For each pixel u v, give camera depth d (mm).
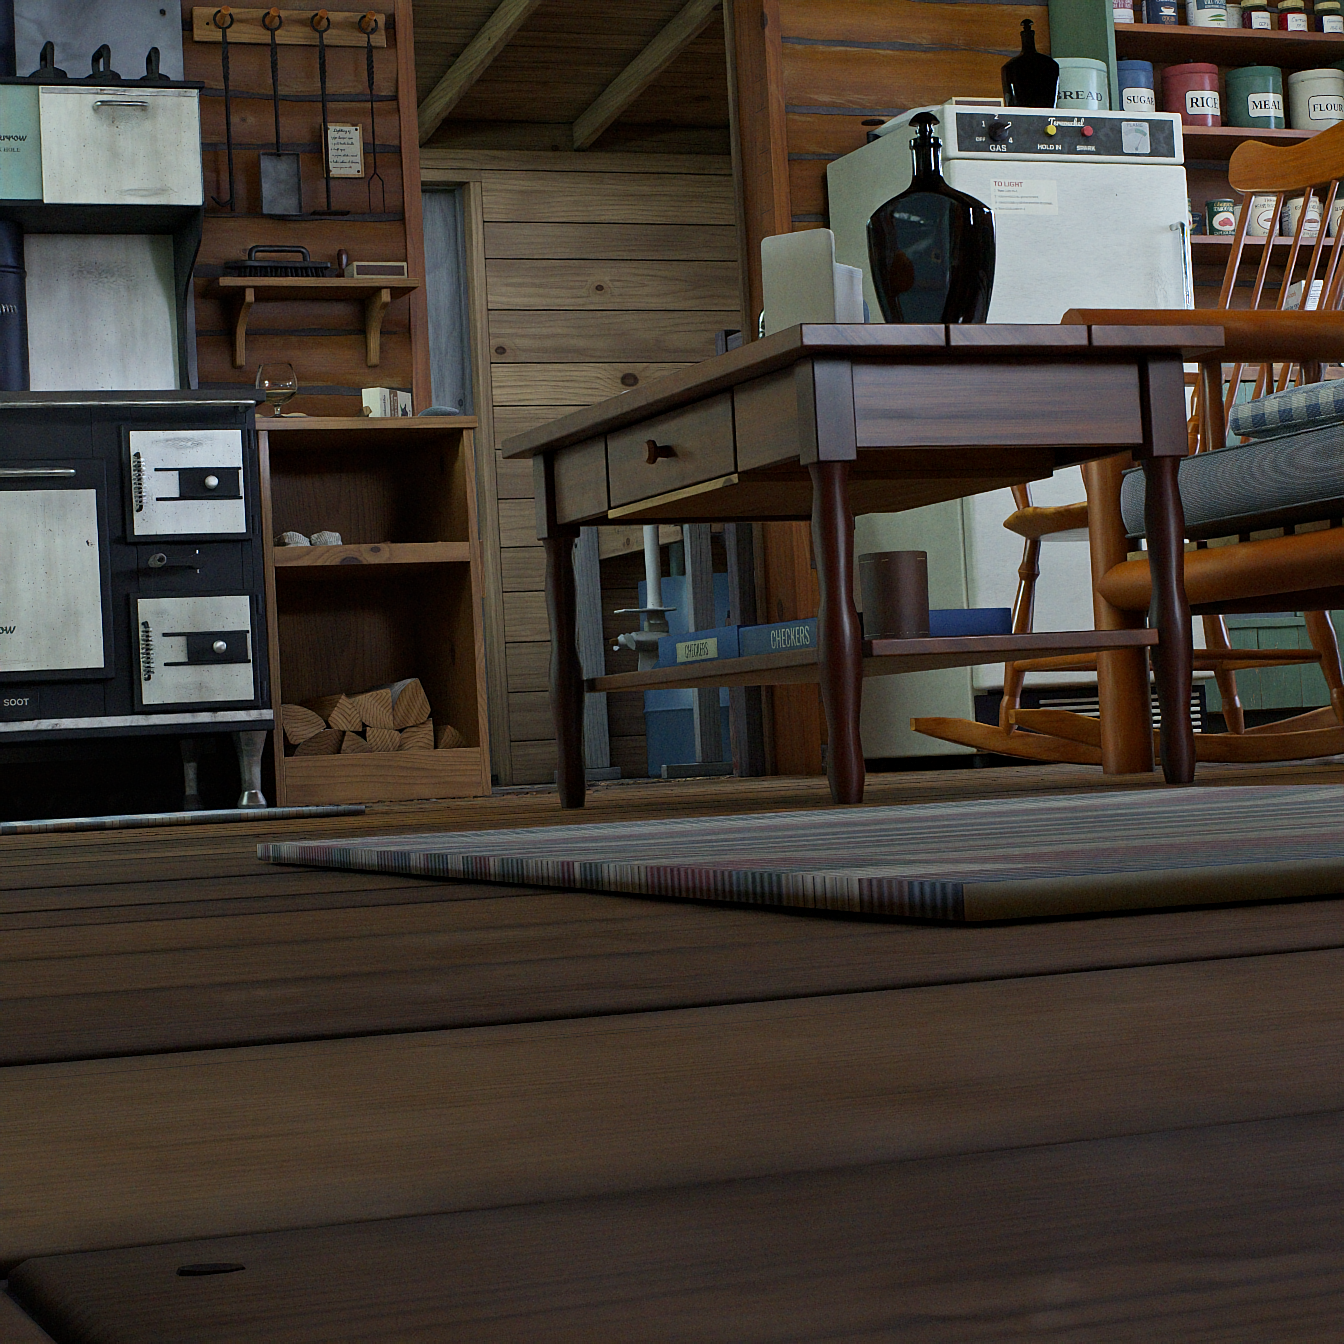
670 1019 610
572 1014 634
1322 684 6860
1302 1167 349
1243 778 3216
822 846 1406
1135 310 4121
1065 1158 371
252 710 5659
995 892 844
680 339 9852
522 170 9690
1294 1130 383
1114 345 2959
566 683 3646
